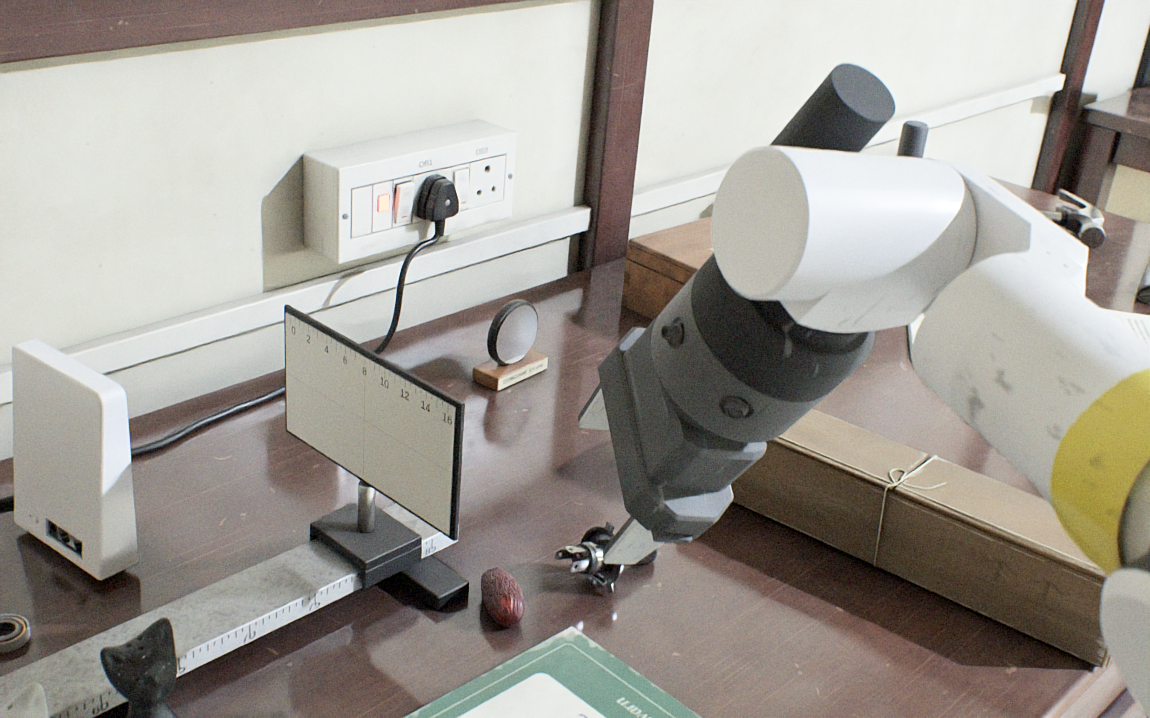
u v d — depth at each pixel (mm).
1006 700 857
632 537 726
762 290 552
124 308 1092
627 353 721
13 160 977
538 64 1344
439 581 903
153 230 1086
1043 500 951
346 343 860
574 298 1388
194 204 1105
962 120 2086
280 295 1189
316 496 1008
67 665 774
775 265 545
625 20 1379
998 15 2046
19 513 927
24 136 977
